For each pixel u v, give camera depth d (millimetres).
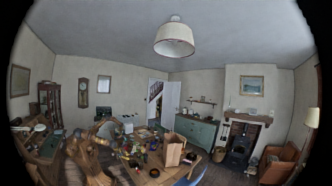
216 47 1220
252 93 1325
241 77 1535
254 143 1191
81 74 1713
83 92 1783
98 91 2091
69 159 771
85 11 434
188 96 3082
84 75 1779
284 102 756
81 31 735
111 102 2380
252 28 505
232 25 624
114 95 2438
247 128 1401
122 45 1426
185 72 3220
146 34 1109
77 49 1231
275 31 291
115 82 2437
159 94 5157
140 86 3030
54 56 986
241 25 558
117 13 629
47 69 786
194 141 2267
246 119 1297
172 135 1043
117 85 2487
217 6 461
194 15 664
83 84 1720
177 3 540
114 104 2446
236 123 1787
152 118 4867
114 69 2380
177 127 2794
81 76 1719
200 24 785
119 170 1157
